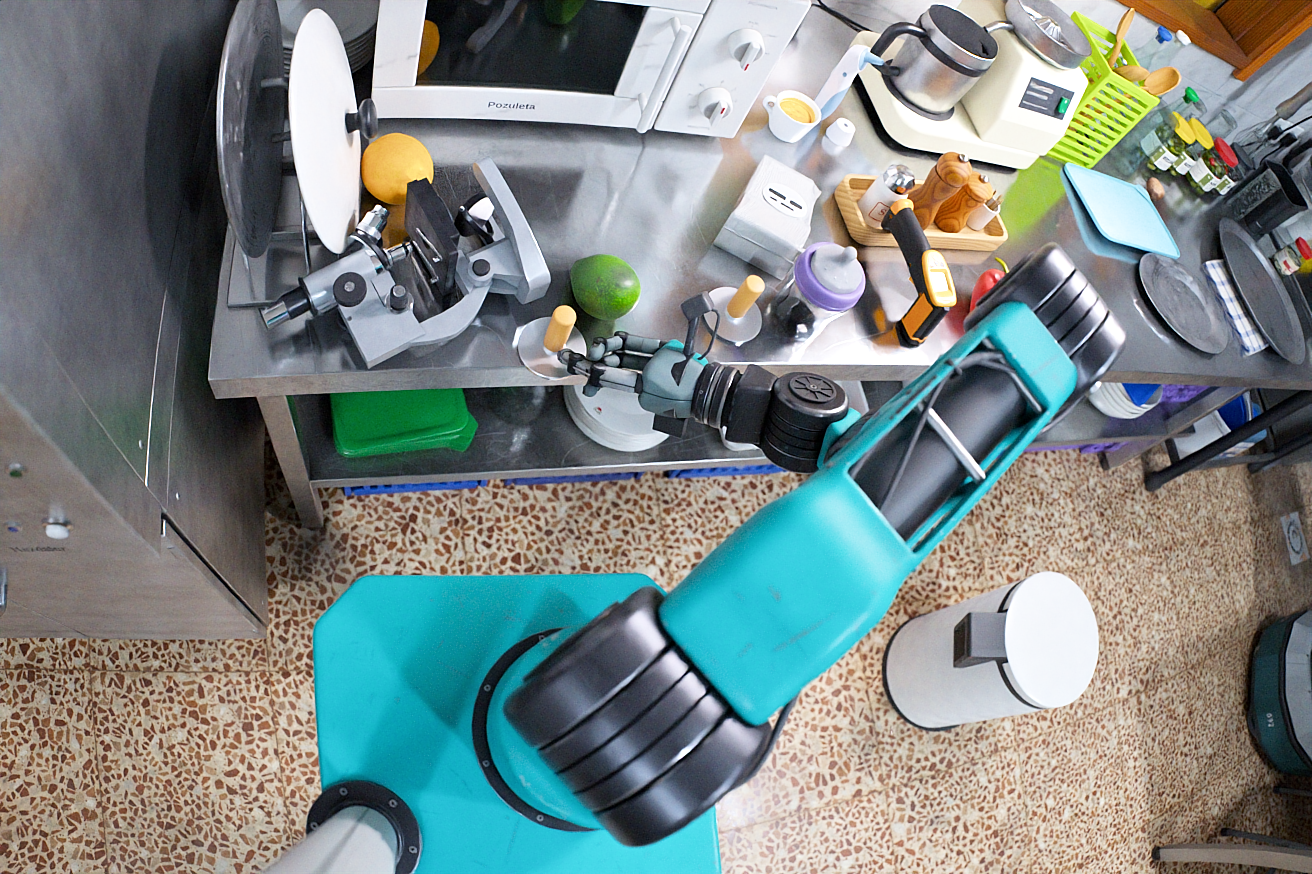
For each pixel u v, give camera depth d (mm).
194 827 1171
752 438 774
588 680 405
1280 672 1919
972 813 1636
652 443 1375
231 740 1263
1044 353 495
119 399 520
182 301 727
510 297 837
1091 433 1771
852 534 441
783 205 944
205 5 638
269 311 700
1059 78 1017
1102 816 1731
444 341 797
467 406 1336
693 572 472
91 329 448
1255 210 1521
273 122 691
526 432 1350
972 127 1120
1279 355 1374
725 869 1447
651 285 895
